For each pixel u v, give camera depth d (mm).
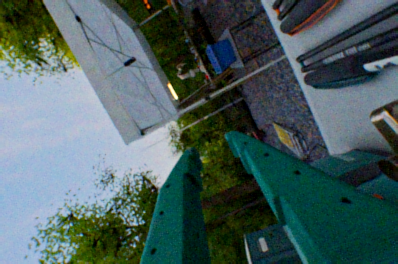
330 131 381
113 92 1643
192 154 66
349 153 297
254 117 4749
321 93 347
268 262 4160
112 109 1679
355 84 239
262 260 4280
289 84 1877
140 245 6251
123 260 6107
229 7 2394
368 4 186
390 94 212
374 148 280
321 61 275
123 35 3992
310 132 1940
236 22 2433
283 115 2520
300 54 349
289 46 372
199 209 54
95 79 1644
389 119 112
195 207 51
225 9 2606
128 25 4222
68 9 1541
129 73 3830
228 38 1662
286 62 1703
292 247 4184
